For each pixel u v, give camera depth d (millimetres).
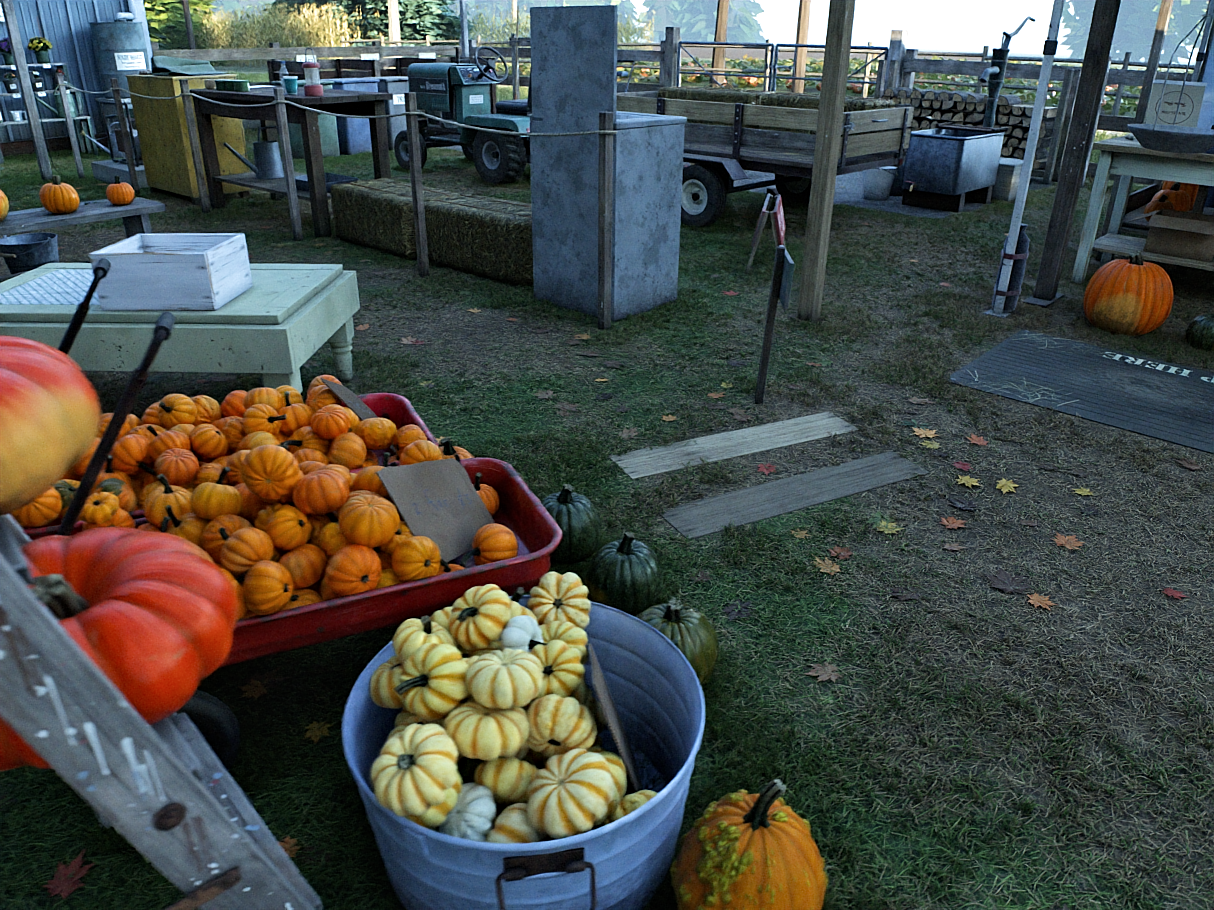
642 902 1282
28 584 694
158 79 6357
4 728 770
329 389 1987
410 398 3089
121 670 814
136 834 801
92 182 7666
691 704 1366
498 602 1370
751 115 5517
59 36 9495
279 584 1363
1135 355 3654
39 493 736
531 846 1075
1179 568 2157
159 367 2592
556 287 4157
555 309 4116
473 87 7935
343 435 1856
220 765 1196
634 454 2718
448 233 4716
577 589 1488
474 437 2815
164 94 6366
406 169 8281
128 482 1748
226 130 6608
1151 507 2447
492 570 1524
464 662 1229
